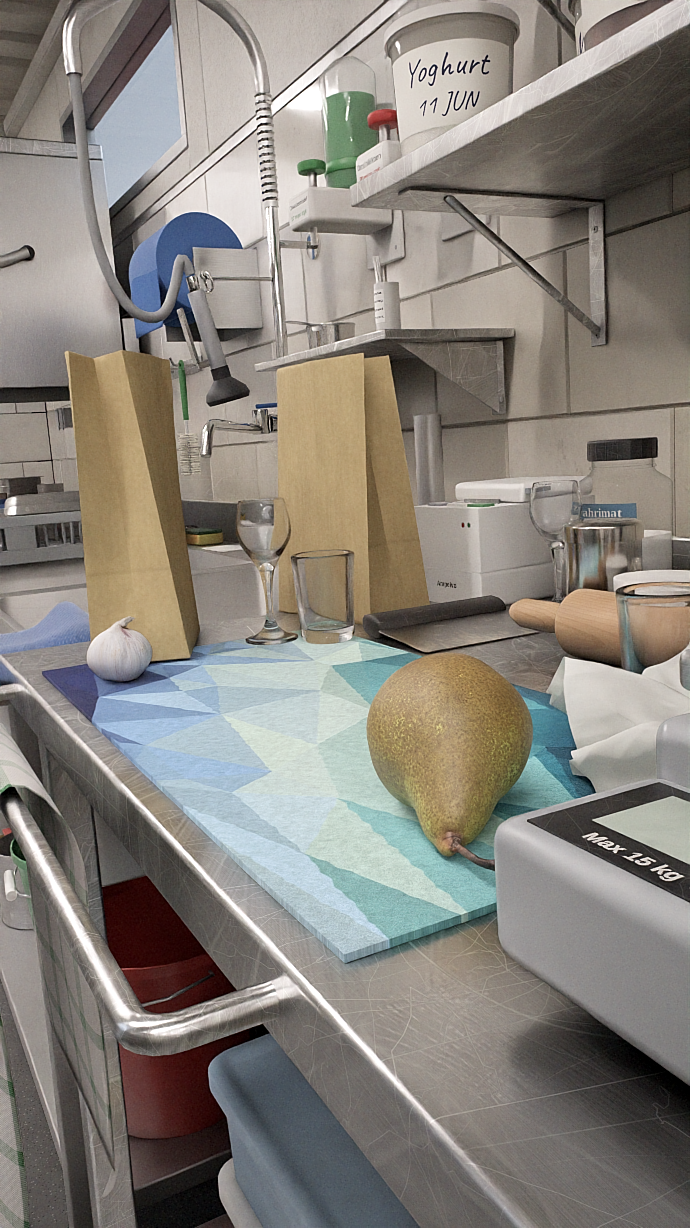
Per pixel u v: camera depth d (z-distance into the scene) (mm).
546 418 1259
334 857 428
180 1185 1229
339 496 995
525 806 471
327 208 1442
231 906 399
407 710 440
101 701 734
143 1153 1261
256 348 2049
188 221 1920
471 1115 266
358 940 355
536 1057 289
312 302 1793
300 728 626
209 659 858
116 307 2629
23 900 1873
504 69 970
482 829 421
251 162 1949
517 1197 237
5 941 1845
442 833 413
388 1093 284
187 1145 1270
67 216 2547
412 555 1016
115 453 850
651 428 1096
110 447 852
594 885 269
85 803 960
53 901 449
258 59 1659
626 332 1111
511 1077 280
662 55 695
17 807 567
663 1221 227
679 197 1021
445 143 901
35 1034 1539
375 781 519
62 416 3580
